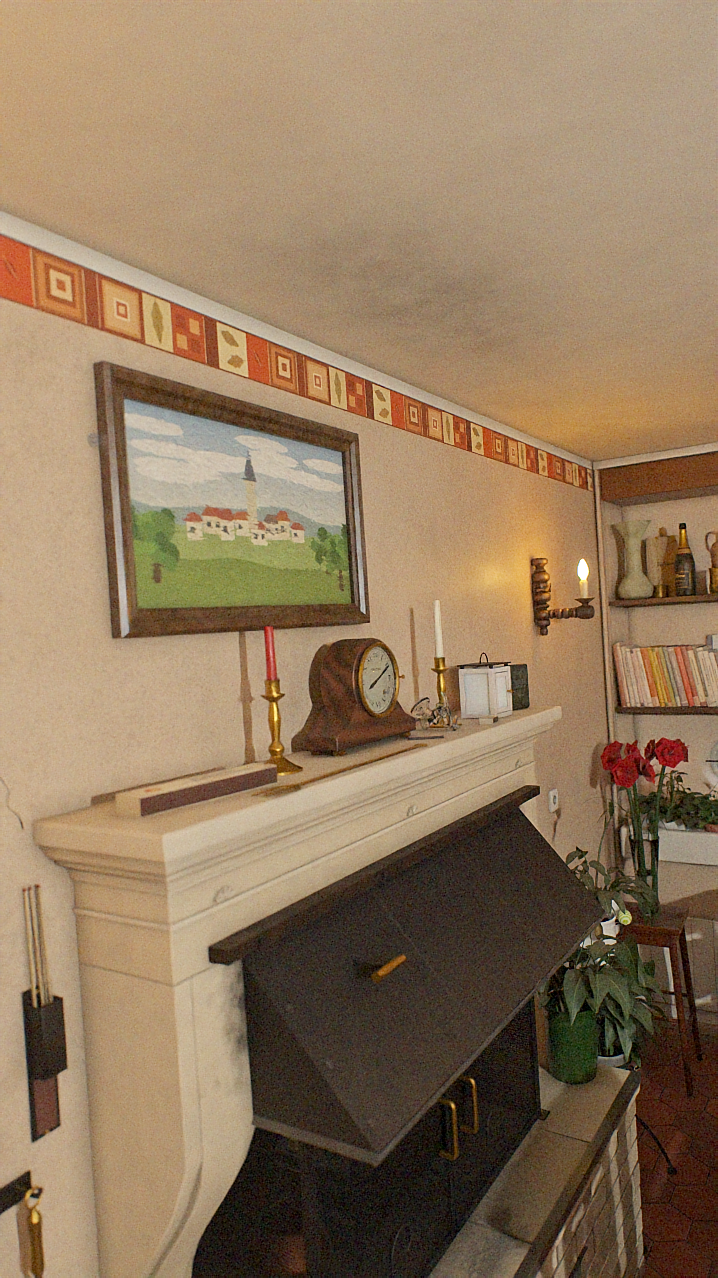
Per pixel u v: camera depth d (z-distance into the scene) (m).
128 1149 1.321
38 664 1.329
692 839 3.558
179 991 1.257
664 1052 3.536
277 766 1.598
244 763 1.728
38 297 1.358
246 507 1.761
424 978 1.603
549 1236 1.747
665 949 3.716
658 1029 2.466
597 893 2.604
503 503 2.923
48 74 1.000
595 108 1.135
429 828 1.927
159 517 1.553
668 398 2.727
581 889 2.228
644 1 0.941
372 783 1.605
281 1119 1.351
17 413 1.317
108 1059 1.337
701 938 3.633
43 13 0.904
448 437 2.584
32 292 1.349
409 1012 1.513
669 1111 3.120
